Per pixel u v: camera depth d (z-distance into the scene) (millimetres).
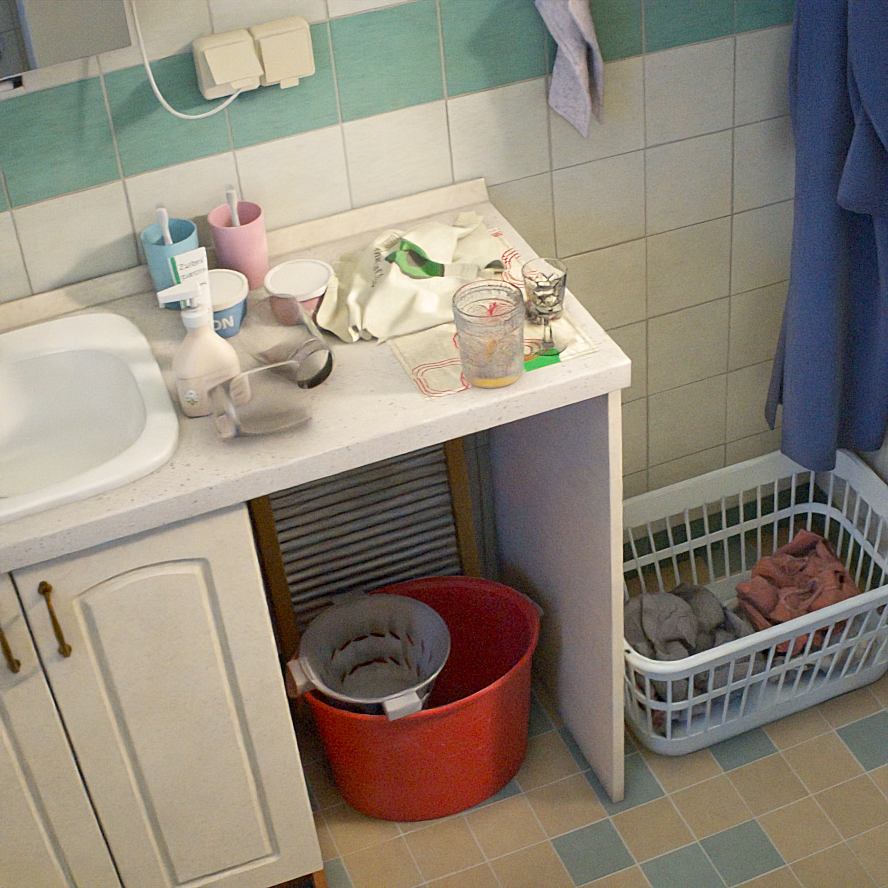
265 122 2017
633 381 2504
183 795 2011
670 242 2372
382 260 1996
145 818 2013
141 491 1728
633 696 2368
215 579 1826
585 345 1883
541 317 1912
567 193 2253
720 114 2271
